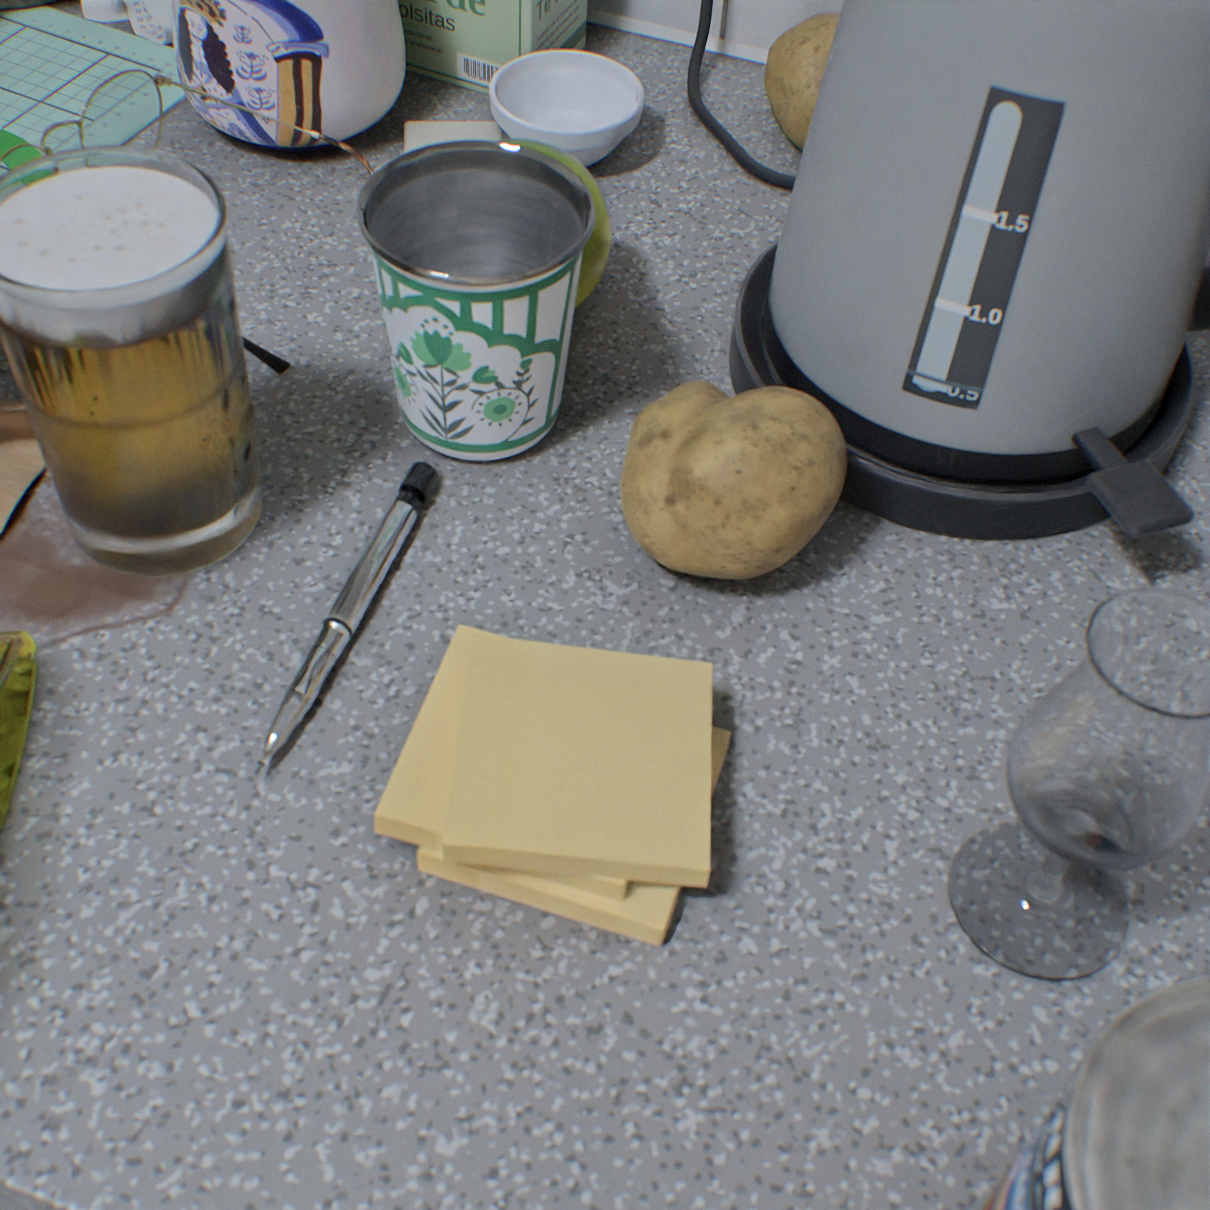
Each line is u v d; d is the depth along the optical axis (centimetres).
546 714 45.5
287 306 61.6
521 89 70.1
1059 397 51.7
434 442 55.3
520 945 43.5
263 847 45.1
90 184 46.3
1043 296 48.9
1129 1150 29.2
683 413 51.4
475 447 54.9
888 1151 40.1
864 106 48.7
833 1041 42.1
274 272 63.0
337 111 65.9
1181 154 46.3
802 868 45.7
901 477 53.7
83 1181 38.5
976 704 50.1
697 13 75.7
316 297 62.1
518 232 55.3
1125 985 43.7
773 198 68.4
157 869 44.5
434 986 42.5
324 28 63.3
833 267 52.3
